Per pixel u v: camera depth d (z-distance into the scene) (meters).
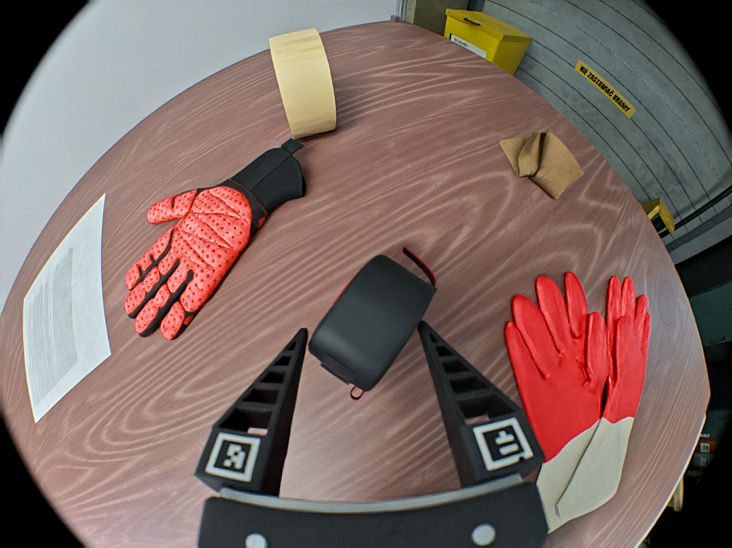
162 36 0.211
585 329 0.199
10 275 0.188
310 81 0.181
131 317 0.194
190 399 0.185
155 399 0.181
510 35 0.867
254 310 0.214
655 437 0.151
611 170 0.296
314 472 0.171
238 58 0.366
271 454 0.069
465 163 0.270
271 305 0.216
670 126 0.532
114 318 0.204
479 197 0.255
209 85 0.344
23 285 0.206
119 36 0.144
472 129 0.293
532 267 0.231
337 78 0.328
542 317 0.206
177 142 0.290
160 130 0.306
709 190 0.438
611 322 0.202
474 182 0.262
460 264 0.230
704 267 0.578
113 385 0.179
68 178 0.257
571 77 0.976
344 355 0.126
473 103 0.315
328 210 0.246
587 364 0.181
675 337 0.199
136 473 0.147
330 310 0.132
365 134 0.281
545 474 0.157
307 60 0.168
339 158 0.268
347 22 0.414
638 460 0.145
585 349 0.192
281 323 0.211
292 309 0.215
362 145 0.275
